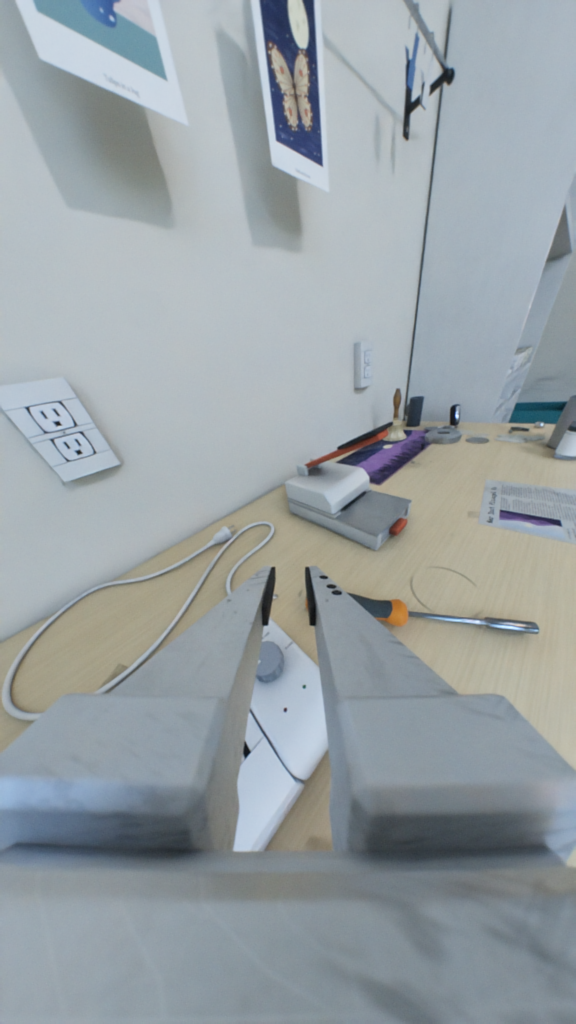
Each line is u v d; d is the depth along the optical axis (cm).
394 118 44.8
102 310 27.0
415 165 53.2
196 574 35.3
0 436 24.9
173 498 41.2
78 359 27.1
